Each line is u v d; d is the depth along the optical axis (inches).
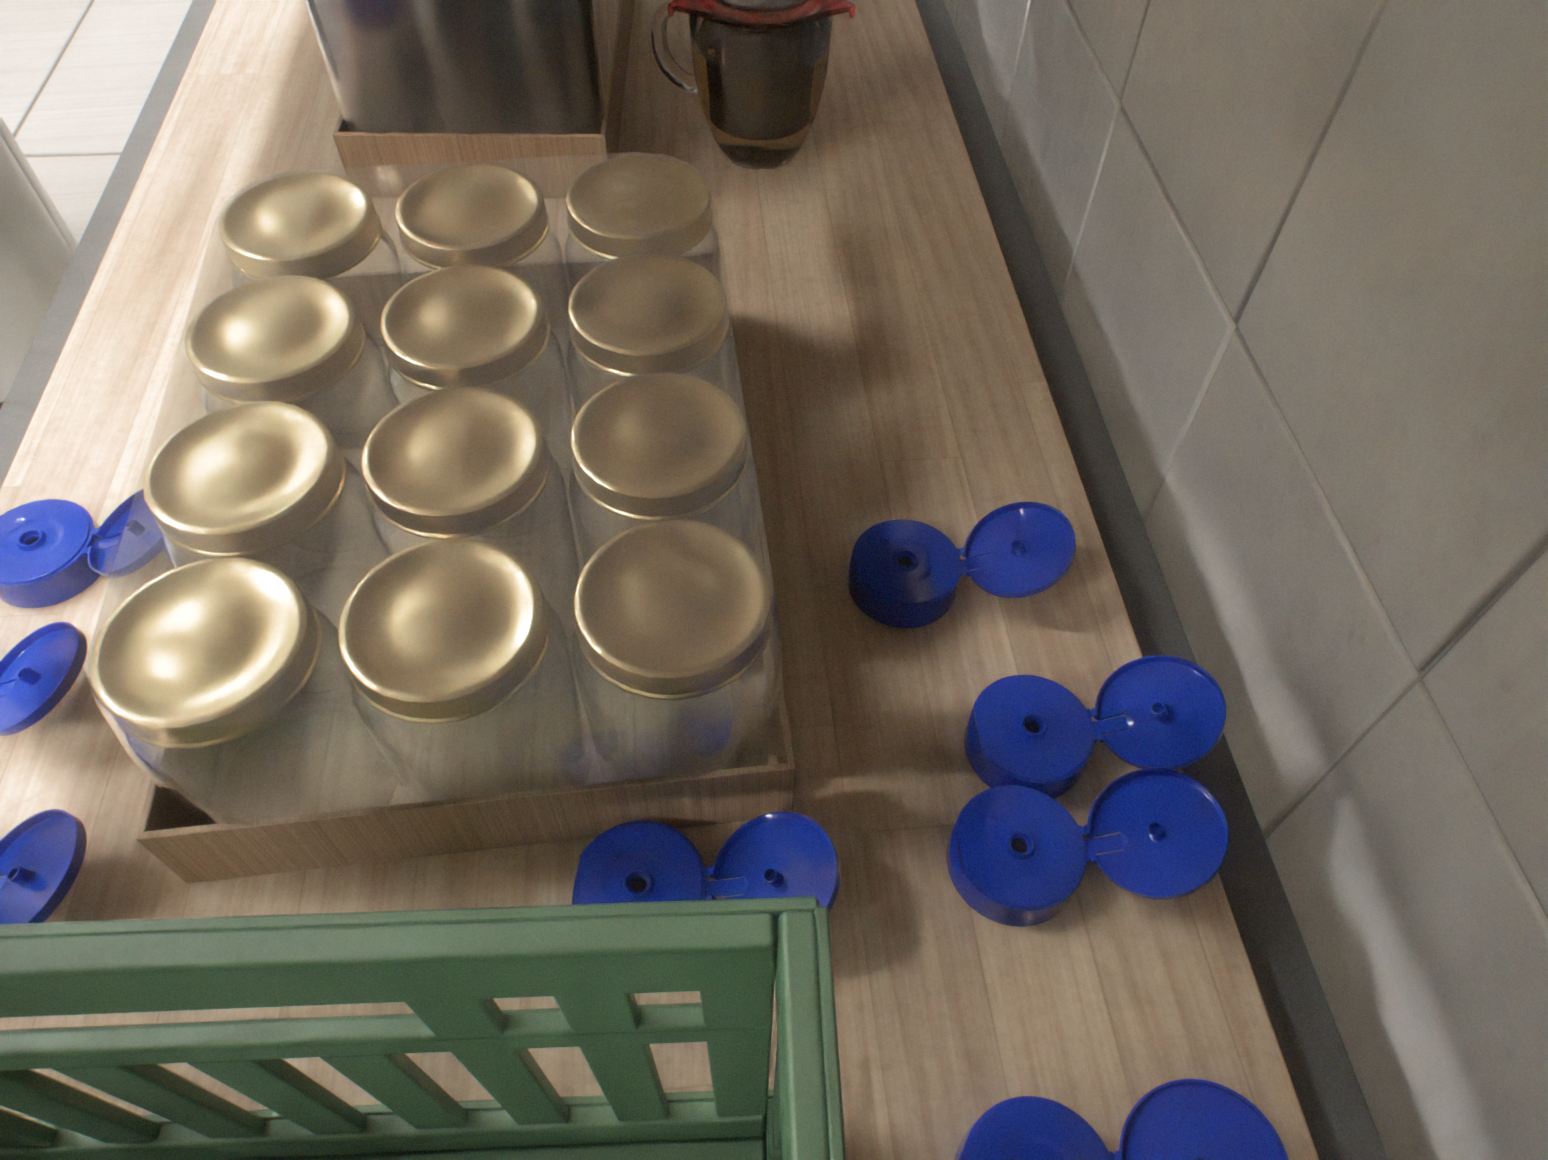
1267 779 20.60
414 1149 13.67
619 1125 13.16
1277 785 20.25
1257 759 20.93
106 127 41.72
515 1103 12.08
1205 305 21.86
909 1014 15.10
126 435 21.38
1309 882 19.37
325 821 14.96
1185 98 22.16
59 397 21.97
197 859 15.40
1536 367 13.47
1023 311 25.16
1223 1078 14.69
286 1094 11.24
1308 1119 14.98
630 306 17.74
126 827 16.52
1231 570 21.47
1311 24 17.71
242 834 14.96
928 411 22.23
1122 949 15.70
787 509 20.58
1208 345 21.84
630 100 29.08
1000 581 18.70
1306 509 18.71
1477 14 14.10
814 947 7.81
